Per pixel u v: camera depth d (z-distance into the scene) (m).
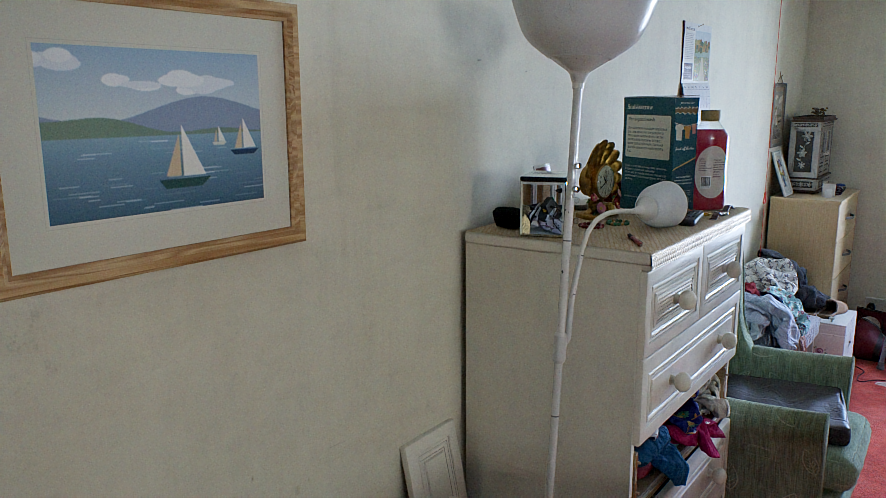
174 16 1.213
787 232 4.427
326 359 1.601
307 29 1.451
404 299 1.792
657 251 1.673
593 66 1.605
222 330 1.373
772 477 2.458
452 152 1.878
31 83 1.049
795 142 4.530
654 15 2.795
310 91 1.476
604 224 1.997
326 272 1.570
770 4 4.033
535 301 1.843
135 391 1.245
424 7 1.724
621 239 1.797
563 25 1.513
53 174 1.088
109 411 1.211
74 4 1.084
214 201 1.317
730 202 3.868
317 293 1.557
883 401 3.931
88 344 1.169
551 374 1.853
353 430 1.699
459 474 1.990
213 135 1.299
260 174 1.391
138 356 1.241
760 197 4.340
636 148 2.181
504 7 1.988
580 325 1.782
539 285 1.829
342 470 1.685
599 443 1.808
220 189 1.324
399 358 1.803
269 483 1.511
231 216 1.350
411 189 1.764
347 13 1.531
